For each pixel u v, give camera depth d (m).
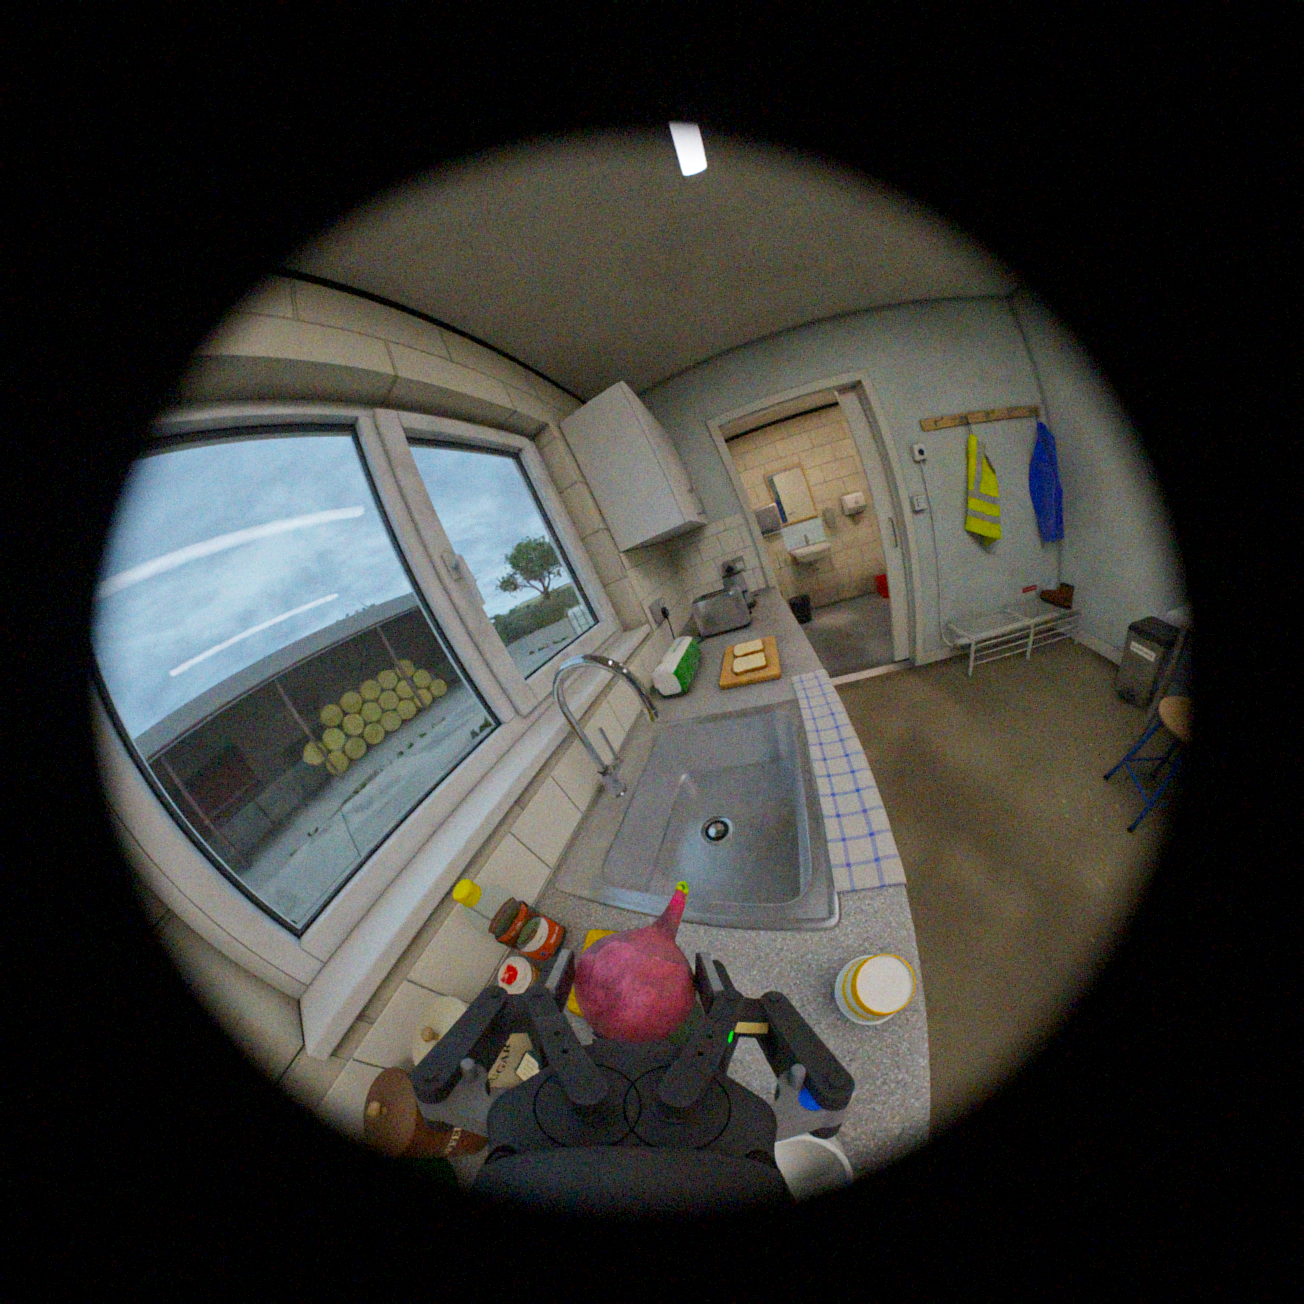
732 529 1.627
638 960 0.103
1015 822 0.503
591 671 0.880
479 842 0.365
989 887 0.424
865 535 2.659
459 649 0.544
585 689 0.747
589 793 0.650
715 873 0.512
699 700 0.871
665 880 0.542
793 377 1.009
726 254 0.373
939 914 0.485
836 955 0.194
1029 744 0.650
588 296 0.506
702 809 0.690
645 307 0.624
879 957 0.134
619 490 0.990
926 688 1.363
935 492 1.021
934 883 0.581
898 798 0.958
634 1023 0.075
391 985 0.169
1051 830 0.362
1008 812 0.552
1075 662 0.633
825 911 0.246
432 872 0.299
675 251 0.359
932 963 0.374
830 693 0.609
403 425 0.401
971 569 1.115
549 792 0.545
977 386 0.534
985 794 0.680
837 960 0.189
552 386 0.916
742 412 1.220
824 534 2.851
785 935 0.246
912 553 1.258
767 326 0.819
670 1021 0.078
